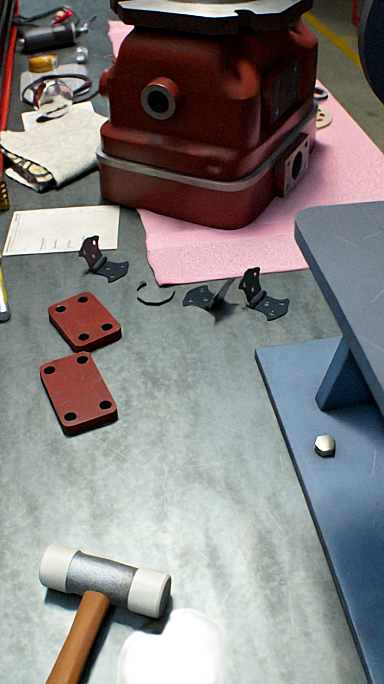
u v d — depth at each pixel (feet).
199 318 2.669
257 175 2.974
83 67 4.597
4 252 2.994
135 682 1.652
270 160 3.064
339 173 3.449
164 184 3.048
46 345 2.573
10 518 2.026
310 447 2.164
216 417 2.313
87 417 2.266
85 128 3.628
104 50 4.877
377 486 2.047
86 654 1.641
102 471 2.157
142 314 2.690
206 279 2.826
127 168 3.079
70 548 1.832
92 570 1.771
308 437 2.193
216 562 1.920
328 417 2.251
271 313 2.685
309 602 1.818
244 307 2.712
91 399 2.323
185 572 1.898
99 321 2.604
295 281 2.825
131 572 1.771
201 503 2.068
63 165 3.383
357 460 2.122
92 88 4.325
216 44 2.662
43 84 3.856
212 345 2.561
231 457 2.193
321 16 14.936
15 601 1.822
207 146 2.892
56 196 3.335
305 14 15.011
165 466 2.170
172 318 2.671
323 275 1.479
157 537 1.983
